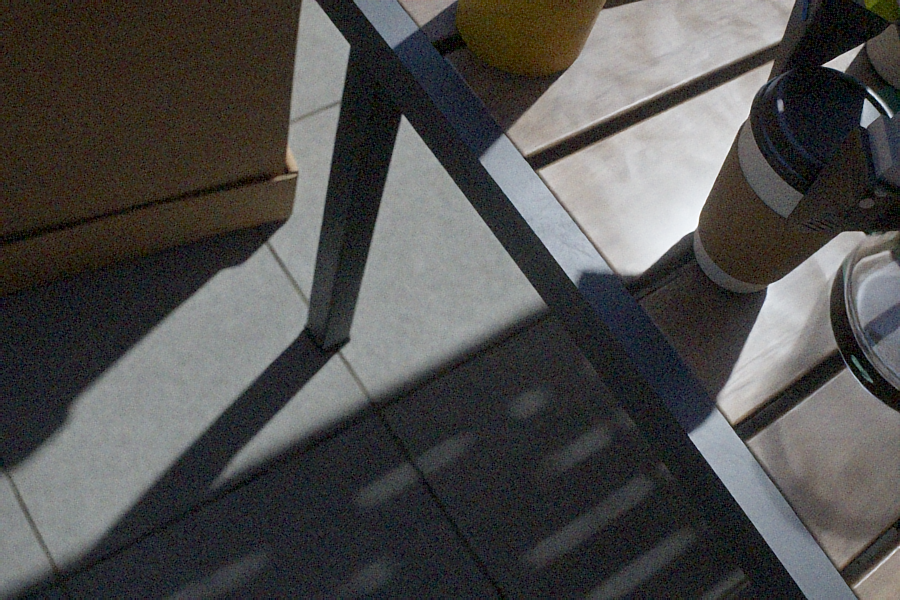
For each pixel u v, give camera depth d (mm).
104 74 943
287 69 1046
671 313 460
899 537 432
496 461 1188
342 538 1113
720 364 452
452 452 1184
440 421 1199
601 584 1139
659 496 1203
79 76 930
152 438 1126
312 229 1291
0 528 1045
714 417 438
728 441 434
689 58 540
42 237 1107
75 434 1111
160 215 1169
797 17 403
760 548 420
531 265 482
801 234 408
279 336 1214
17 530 1048
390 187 1341
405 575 1106
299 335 1219
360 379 1206
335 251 1019
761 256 432
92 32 887
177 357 1177
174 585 1054
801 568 412
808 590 407
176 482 1108
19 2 804
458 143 490
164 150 1078
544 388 1244
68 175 1048
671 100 535
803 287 481
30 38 859
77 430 1113
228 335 1202
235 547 1086
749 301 471
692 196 494
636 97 519
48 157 1009
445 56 509
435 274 1291
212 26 949
